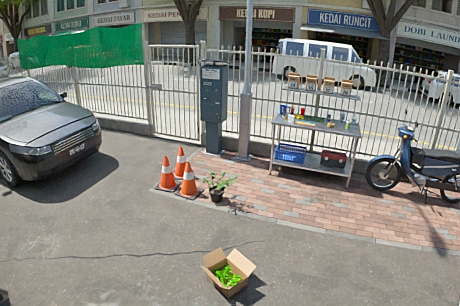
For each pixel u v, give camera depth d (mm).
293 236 3084
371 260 2685
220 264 2565
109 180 4053
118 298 2192
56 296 2088
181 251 2818
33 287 2119
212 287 2405
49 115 4069
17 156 3285
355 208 3577
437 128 3768
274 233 3132
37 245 2639
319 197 3825
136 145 5286
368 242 2950
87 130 4129
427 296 2153
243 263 2483
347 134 3697
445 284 2248
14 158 3306
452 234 2951
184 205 3582
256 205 3637
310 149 4682
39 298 2024
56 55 5898
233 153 5090
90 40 5370
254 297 2310
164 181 3874
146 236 2994
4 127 3496
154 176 4232
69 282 2265
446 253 2656
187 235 3056
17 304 1901
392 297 2210
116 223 3156
